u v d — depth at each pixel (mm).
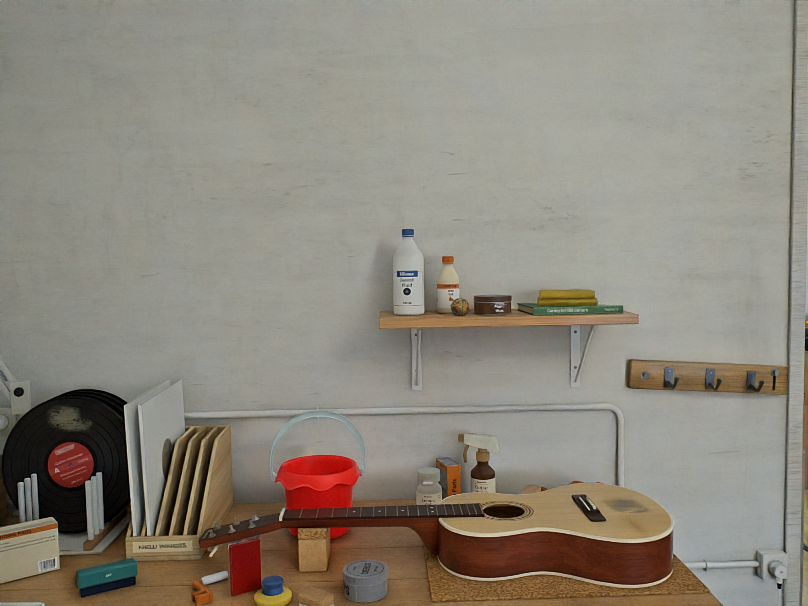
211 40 1831
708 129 1881
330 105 1850
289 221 1866
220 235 1864
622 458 1917
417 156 1865
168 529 1612
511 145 1869
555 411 1919
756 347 1923
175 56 1831
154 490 1586
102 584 1395
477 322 1681
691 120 1878
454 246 1883
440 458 1870
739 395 1931
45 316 1865
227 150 1850
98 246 1857
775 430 1940
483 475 1779
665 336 1914
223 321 1879
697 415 1931
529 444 1923
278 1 1829
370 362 1897
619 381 1919
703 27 1863
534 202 1881
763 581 1967
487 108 1861
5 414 1844
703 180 1890
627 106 1871
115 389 1883
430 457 1918
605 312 1717
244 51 1835
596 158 1878
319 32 1837
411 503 1862
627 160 1880
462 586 1387
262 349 1886
